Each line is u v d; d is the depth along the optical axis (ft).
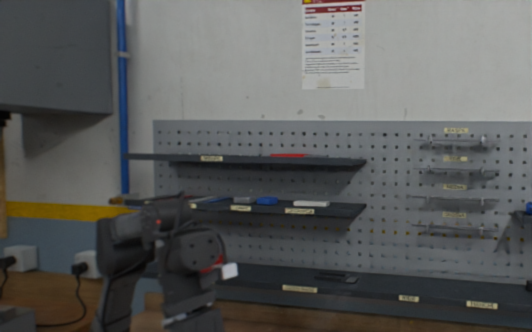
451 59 2.912
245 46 3.211
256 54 3.197
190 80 3.320
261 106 3.213
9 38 2.655
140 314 3.369
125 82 3.327
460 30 2.889
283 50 3.152
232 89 3.253
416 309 3.062
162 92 3.376
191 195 3.235
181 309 1.648
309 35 3.101
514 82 2.838
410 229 2.984
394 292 2.651
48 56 2.911
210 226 3.299
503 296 2.612
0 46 2.604
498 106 2.868
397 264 3.017
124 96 3.320
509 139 2.815
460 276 2.932
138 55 3.400
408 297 2.563
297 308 3.192
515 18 2.814
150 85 3.394
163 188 3.364
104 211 3.551
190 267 1.595
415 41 2.954
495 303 2.462
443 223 2.988
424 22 2.934
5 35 2.631
